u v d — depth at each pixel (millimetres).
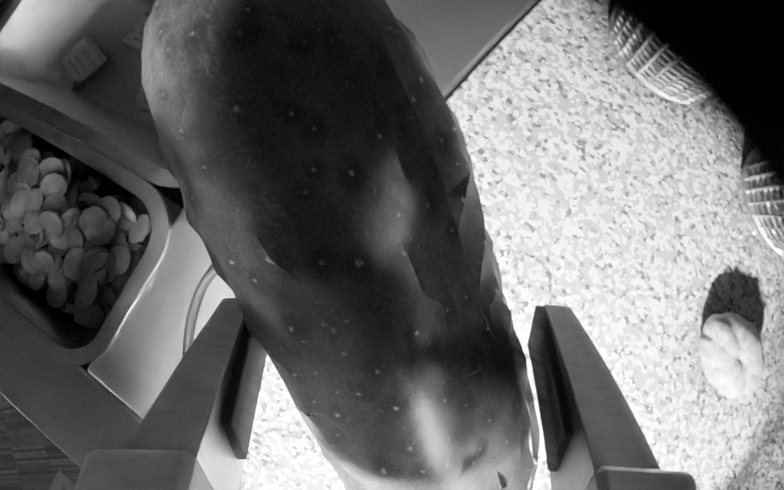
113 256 426
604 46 213
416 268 73
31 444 1691
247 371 103
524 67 247
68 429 481
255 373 109
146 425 91
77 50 394
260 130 56
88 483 82
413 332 80
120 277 436
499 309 89
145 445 88
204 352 101
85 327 482
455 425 95
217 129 58
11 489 1805
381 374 84
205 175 64
